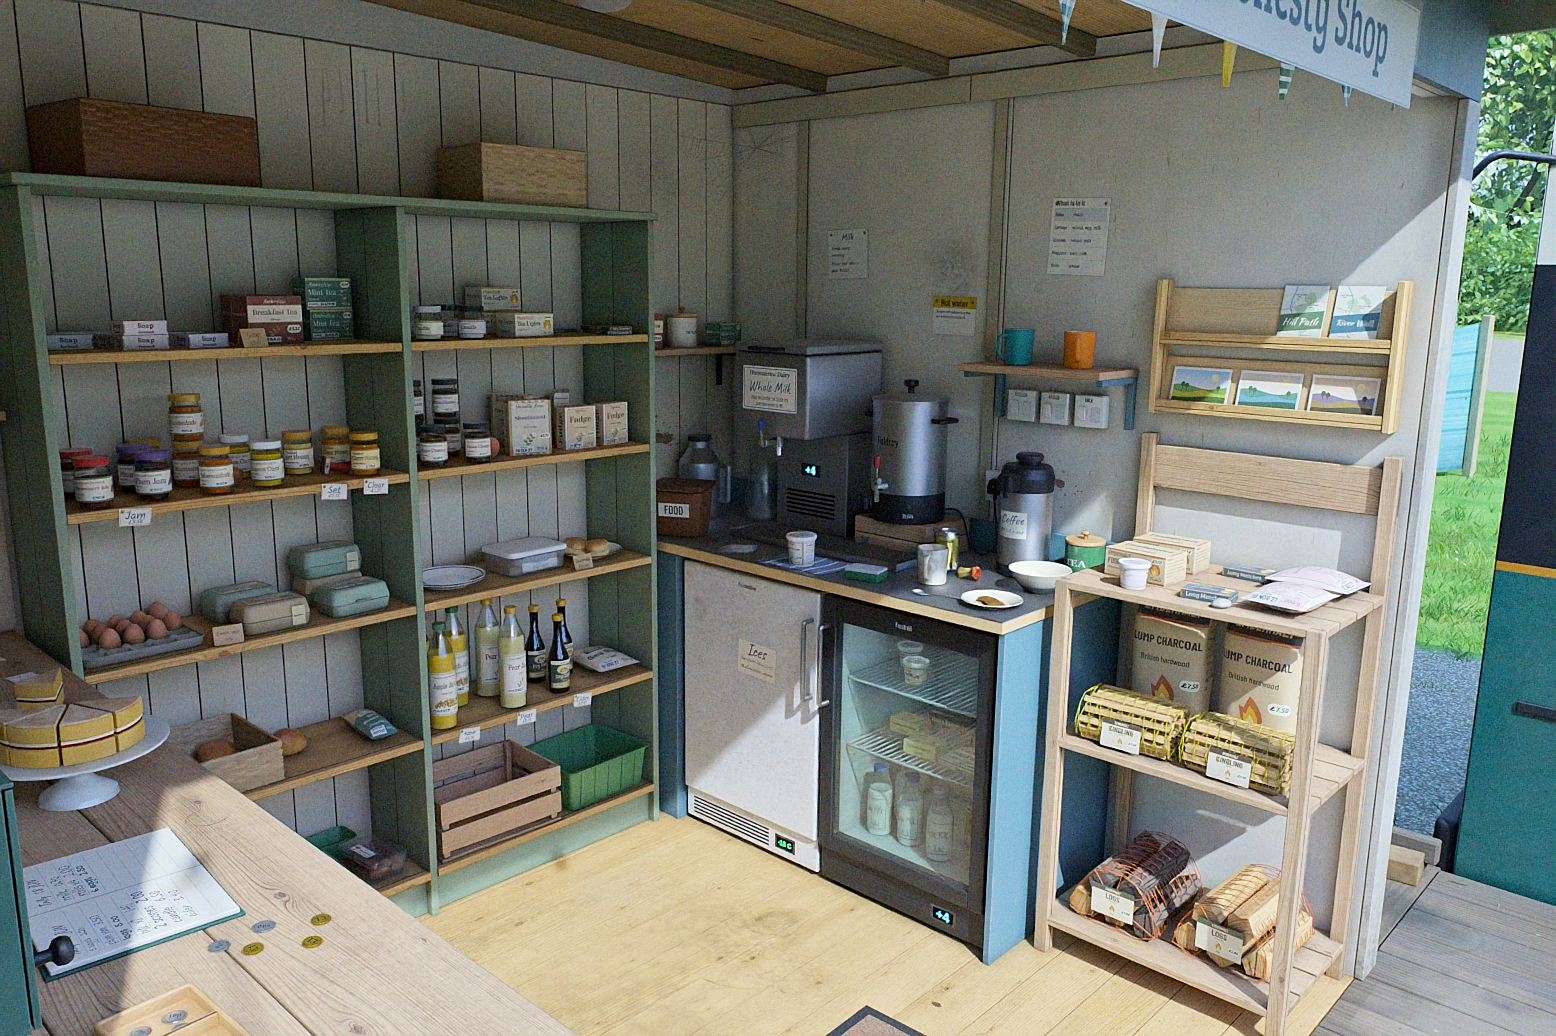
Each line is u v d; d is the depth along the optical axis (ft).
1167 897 9.576
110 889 4.873
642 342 11.179
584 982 9.315
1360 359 8.822
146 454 8.107
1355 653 9.137
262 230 9.353
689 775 11.984
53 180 7.344
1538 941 10.050
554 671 11.013
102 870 5.027
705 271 12.899
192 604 9.370
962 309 11.178
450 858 10.354
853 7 9.324
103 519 7.868
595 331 11.047
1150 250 9.831
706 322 13.026
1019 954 9.770
